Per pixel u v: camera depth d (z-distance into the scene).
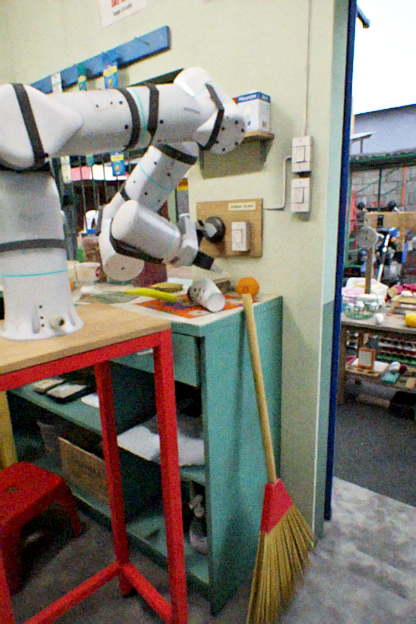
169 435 0.906
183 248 0.982
